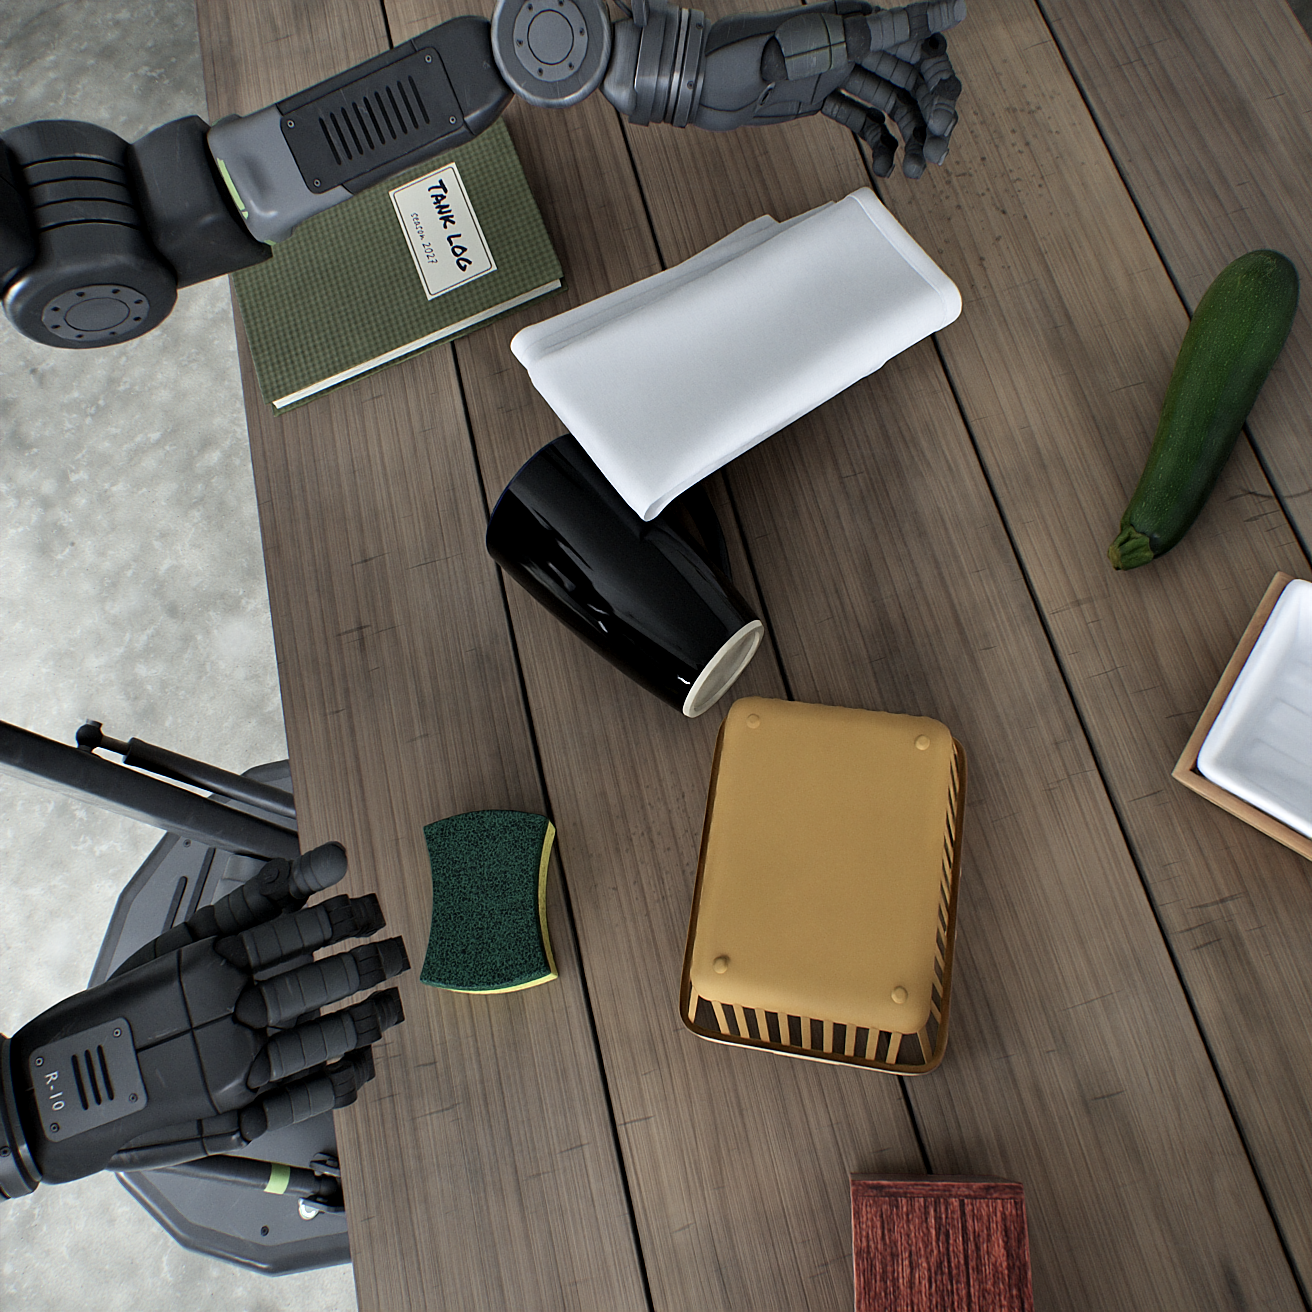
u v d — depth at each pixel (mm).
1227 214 741
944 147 694
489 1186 613
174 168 673
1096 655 660
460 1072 634
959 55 813
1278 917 601
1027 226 759
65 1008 471
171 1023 462
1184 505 645
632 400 649
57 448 1894
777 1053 610
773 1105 606
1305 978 590
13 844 1672
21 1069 461
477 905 635
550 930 652
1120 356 719
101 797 1078
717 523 692
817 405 699
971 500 702
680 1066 619
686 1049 621
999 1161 583
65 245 647
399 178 827
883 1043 608
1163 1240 561
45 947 1614
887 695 669
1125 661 656
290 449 784
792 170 801
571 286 795
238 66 909
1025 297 742
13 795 1698
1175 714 643
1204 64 781
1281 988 590
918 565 693
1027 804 638
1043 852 629
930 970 544
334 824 691
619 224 807
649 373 655
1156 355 716
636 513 642
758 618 646
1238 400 656
